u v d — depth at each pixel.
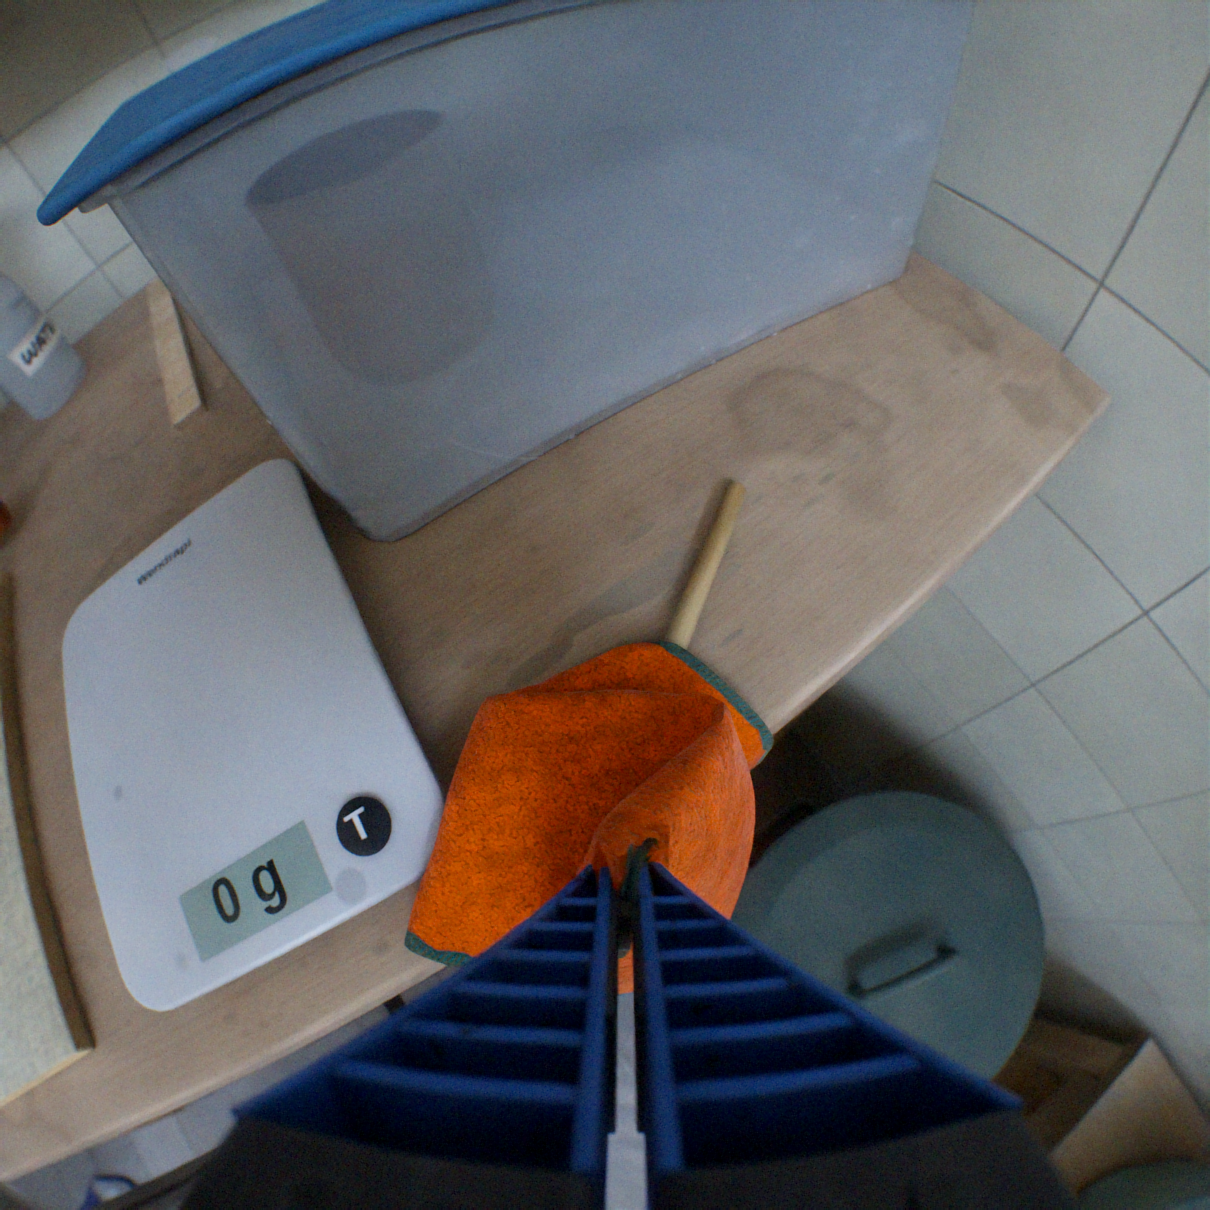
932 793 0.670
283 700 0.176
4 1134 0.123
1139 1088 0.356
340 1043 0.857
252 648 0.186
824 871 0.510
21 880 0.164
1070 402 0.211
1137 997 0.409
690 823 0.112
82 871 0.176
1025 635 0.391
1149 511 0.238
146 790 0.168
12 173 0.240
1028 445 0.203
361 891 0.149
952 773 0.601
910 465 0.205
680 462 0.216
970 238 0.243
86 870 0.176
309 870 0.152
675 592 0.195
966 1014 0.424
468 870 0.141
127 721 0.181
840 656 0.179
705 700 0.154
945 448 0.207
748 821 0.150
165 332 0.317
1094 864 0.419
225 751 0.171
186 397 0.273
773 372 0.231
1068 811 0.430
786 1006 0.053
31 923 0.156
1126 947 0.407
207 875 0.154
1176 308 0.162
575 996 0.054
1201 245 0.134
